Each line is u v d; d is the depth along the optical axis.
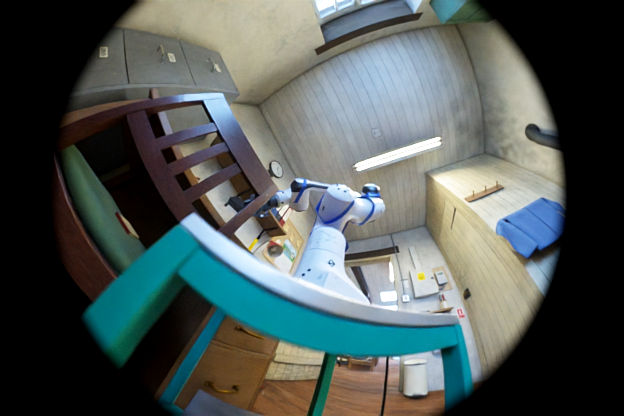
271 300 0.064
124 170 0.344
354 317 0.067
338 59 1.195
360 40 0.898
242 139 0.360
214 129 0.289
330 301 0.074
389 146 1.617
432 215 1.631
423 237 1.817
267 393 0.269
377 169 1.846
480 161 0.944
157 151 0.163
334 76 1.345
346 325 0.062
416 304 1.044
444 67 0.725
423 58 0.796
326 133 1.812
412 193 1.823
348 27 0.706
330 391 0.416
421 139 1.389
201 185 0.244
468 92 0.722
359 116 1.548
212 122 0.289
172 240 0.060
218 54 0.501
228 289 0.059
